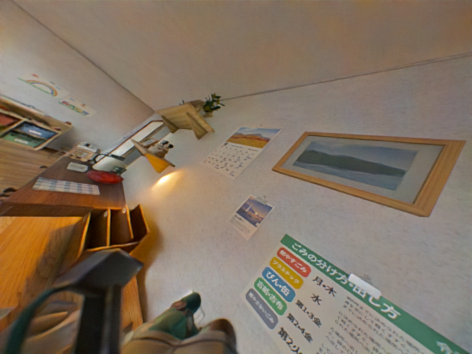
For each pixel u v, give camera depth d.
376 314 0.176
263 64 0.699
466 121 0.273
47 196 0.472
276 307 0.220
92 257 0.057
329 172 0.321
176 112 0.794
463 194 0.212
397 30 0.395
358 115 0.406
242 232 0.328
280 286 0.235
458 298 0.161
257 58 0.685
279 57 0.628
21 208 0.410
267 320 0.215
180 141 0.979
